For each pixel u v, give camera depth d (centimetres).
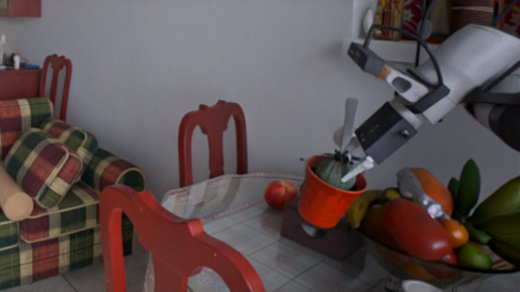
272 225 100.6
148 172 224.8
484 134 92.4
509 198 61.0
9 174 201.3
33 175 183.5
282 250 88.3
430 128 103.6
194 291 75.8
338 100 130.0
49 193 177.3
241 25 167.2
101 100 264.6
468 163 69.8
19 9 328.3
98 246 196.0
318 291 72.2
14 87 328.0
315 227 88.2
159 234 64.8
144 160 227.7
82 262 192.4
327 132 133.8
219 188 126.3
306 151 141.3
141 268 204.4
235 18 169.8
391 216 64.2
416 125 60.0
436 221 60.5
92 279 195.6
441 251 57.1
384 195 71.3
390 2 114.3
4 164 208.0
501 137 49.4
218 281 78.7
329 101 133.1
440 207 66.4
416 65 63.1
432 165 103.0
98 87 267.2
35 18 348.4
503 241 59.3
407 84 58.9
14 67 332.4
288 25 147.2
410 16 121.1
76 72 291.4
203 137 188.4
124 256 201.5
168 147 210.1
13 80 327.0
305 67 141.4
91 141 208.8
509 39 51.3
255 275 49.6
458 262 60.8
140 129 230.3
